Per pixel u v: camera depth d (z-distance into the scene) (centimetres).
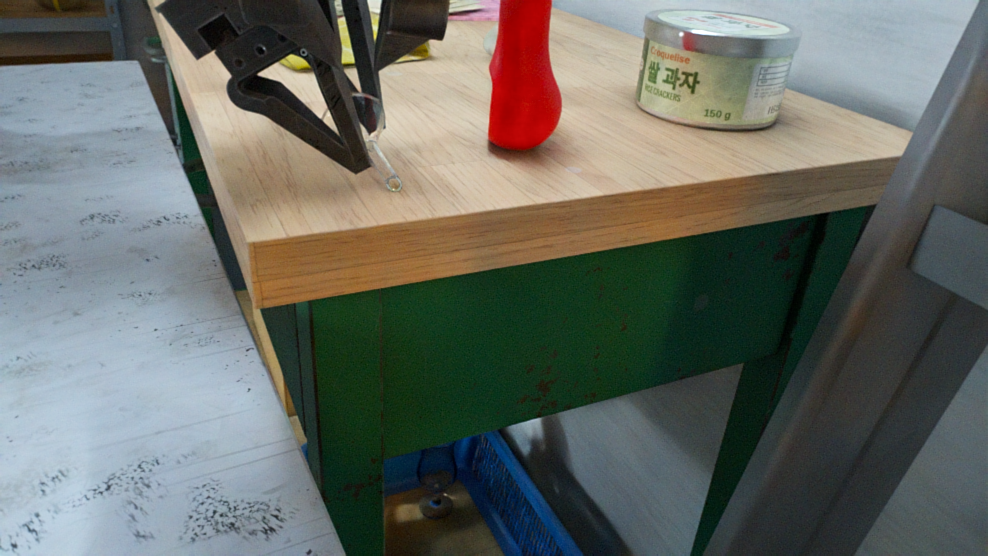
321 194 36.5
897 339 36.4
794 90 64.3
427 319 42.4
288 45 31.8
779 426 38.9
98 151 52.6
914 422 42.3
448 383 45.5
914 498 59.9
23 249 39.2
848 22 58.4
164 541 23.2
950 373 41.1
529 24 40.2
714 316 53.9
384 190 37.4
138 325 33.6
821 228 53.9
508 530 108.3
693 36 48.0
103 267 38.1
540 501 100.1
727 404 78.9
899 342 36.7
